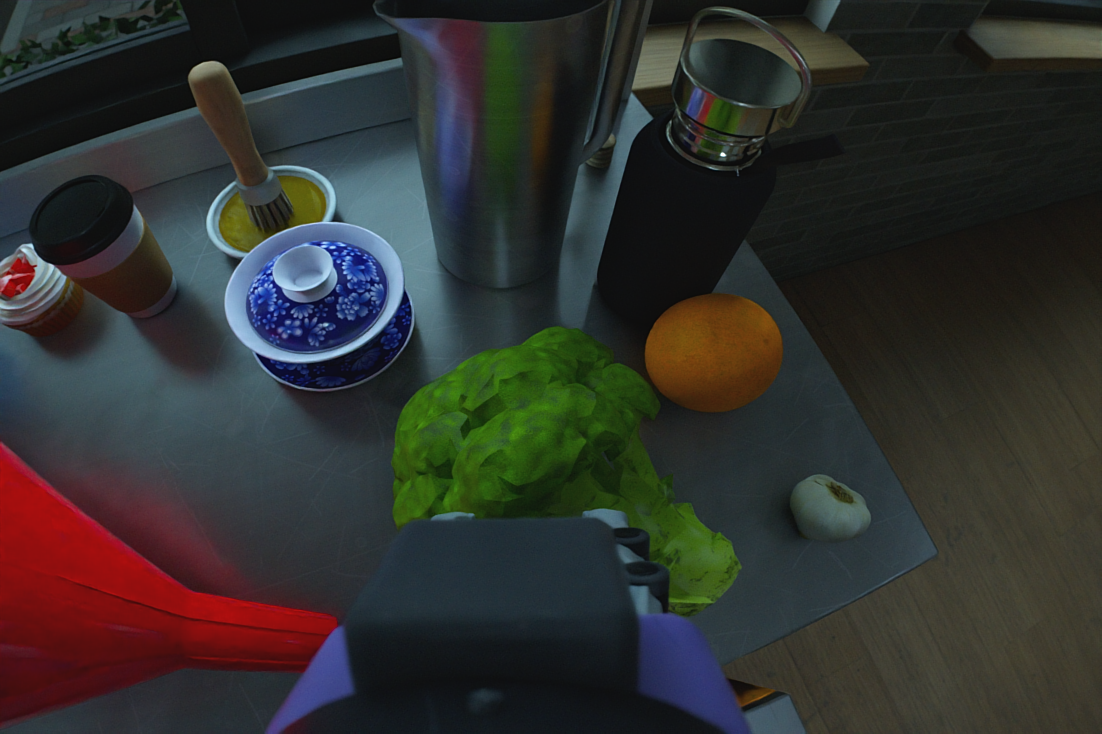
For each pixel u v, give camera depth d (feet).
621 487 0.921
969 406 4.464
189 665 0.803
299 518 1.087
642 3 0.993
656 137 0.931
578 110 0.915
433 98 0.851
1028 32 2.613
